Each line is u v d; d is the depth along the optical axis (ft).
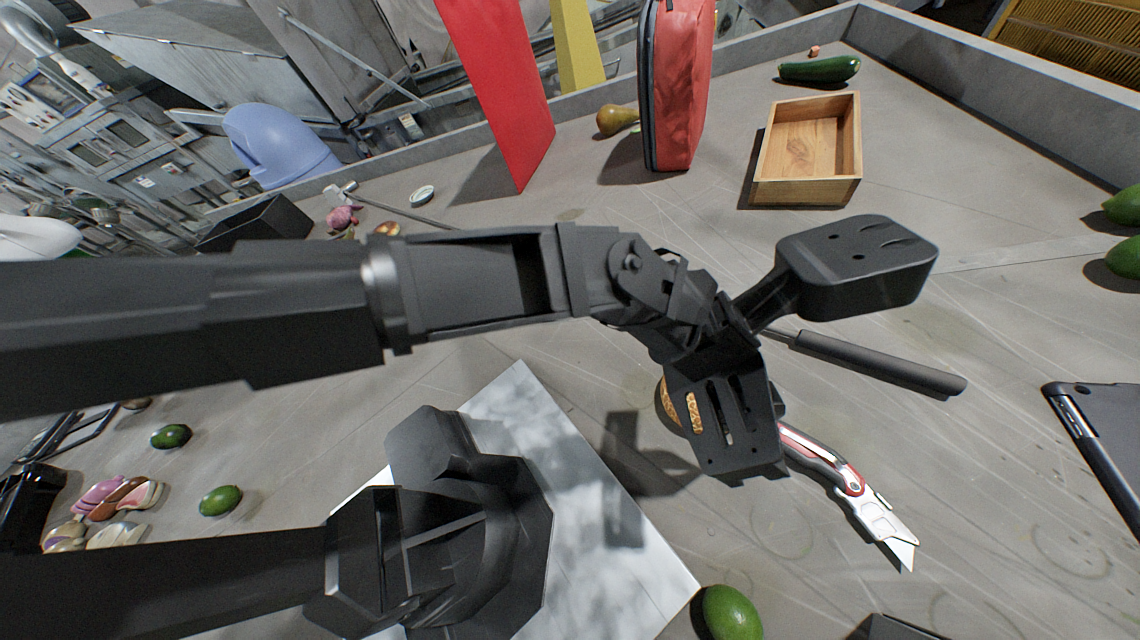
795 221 1.661
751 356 0.569
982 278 1.216
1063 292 1.109
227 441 2.009
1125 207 1.126
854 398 1.112
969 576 0.807
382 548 0.796
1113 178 1.269
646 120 1.979
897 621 0.777
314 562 0.635
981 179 1.472
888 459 0.988
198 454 2.020
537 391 1.462
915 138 1.749
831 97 1.942
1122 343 0.982
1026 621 0.743
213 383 0.259
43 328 0.201
